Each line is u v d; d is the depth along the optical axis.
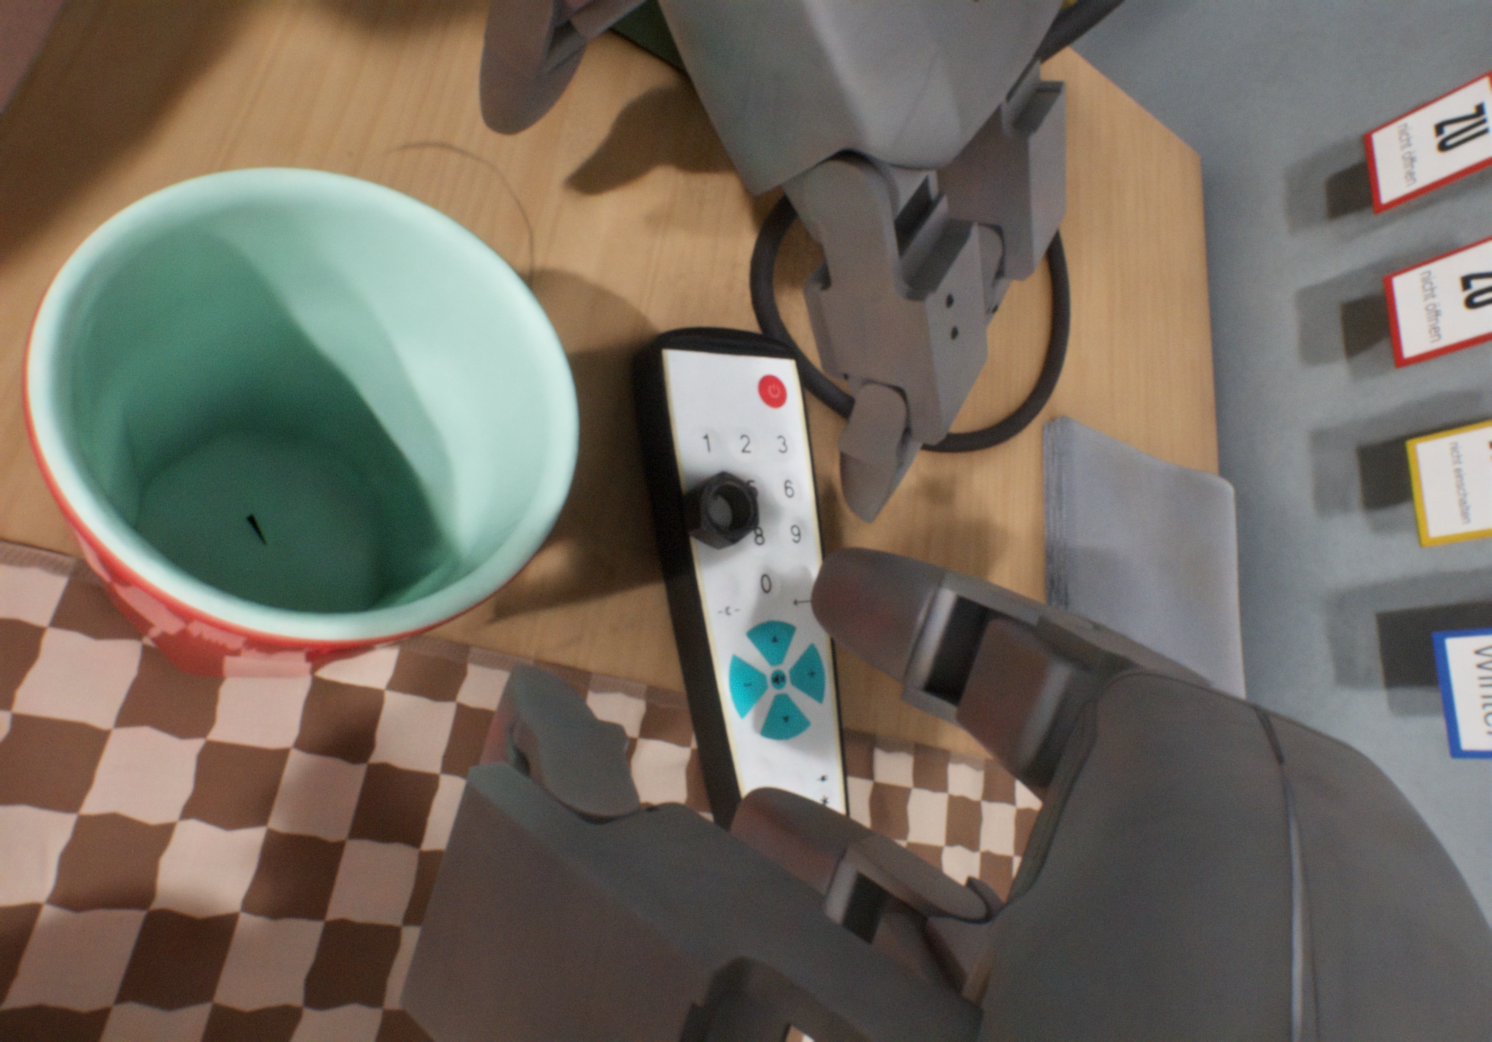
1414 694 0.414
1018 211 0.197
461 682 0.252
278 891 0.217
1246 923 0.066
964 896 0.166
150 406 0.175
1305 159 0.550
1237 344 0.550
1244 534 0.508
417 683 0.246
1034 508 0.415
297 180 0.143
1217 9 0.648
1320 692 0.447
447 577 0.172
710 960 0.075
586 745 0.109
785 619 0.296
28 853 0.193
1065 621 0.152
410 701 0.244
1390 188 0.432
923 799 0.337
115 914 0.199
